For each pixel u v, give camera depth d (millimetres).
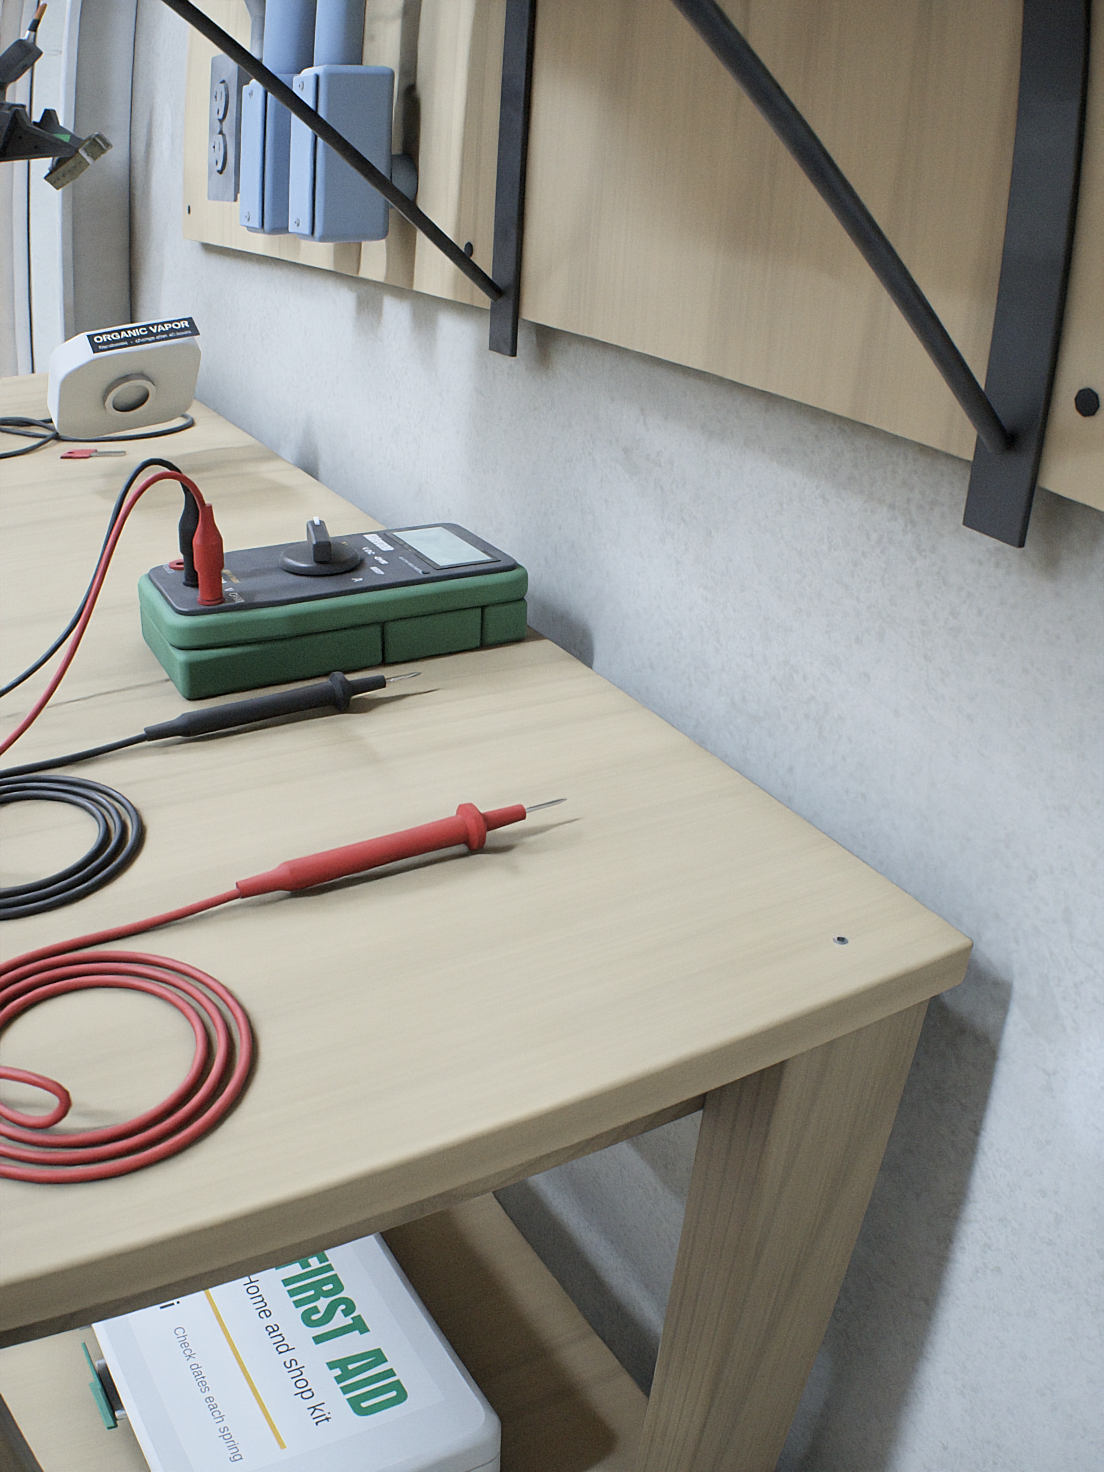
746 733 532
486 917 399
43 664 505
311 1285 623
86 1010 343
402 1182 307
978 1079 448
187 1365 567
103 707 517
